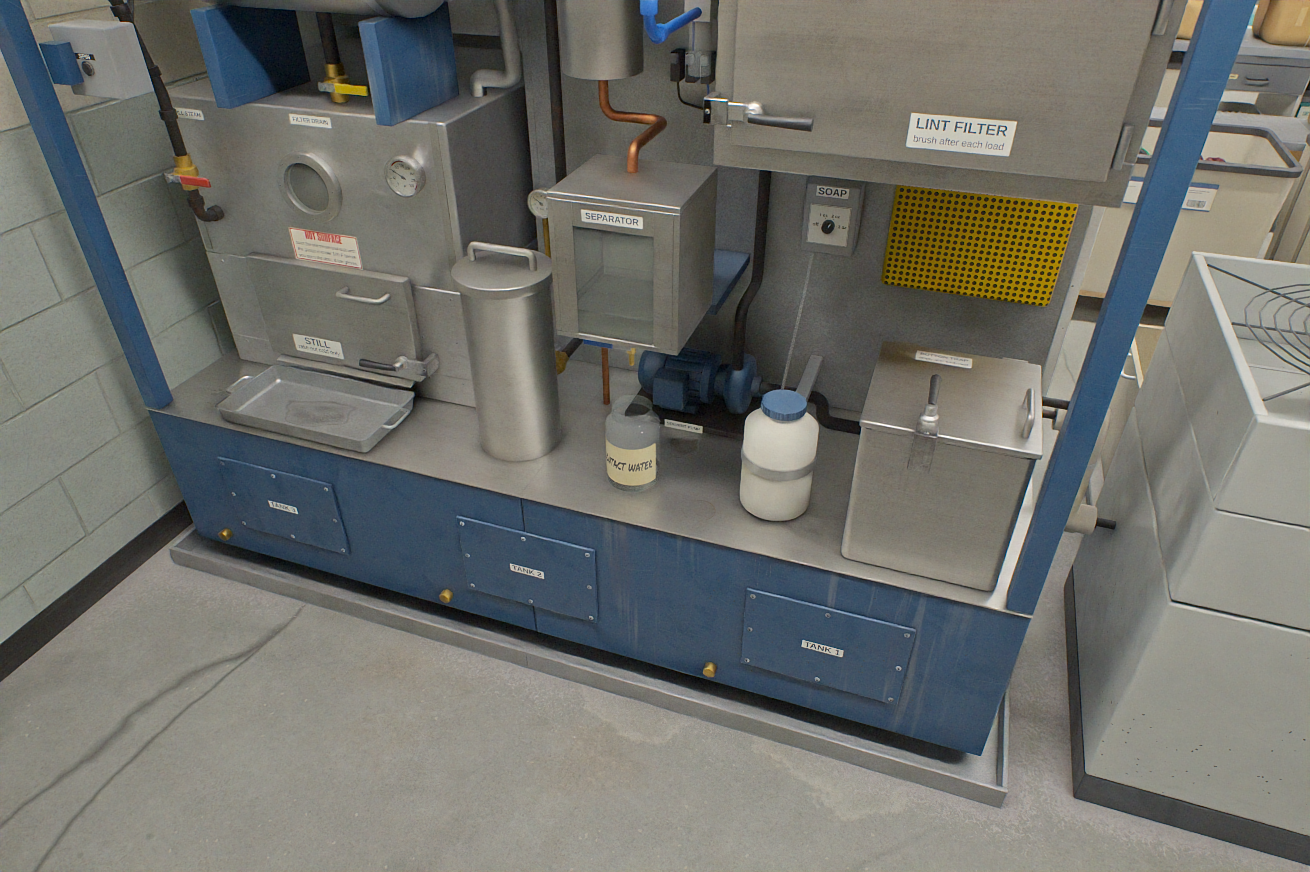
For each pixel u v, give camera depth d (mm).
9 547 2145
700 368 2125
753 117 1333
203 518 2465
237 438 2204
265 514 2334
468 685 2177
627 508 1921
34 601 2237
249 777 1966
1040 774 1968
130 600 2420
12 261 2016
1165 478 1727
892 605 1762
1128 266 1253
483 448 2105
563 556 2013
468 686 2174
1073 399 1416
